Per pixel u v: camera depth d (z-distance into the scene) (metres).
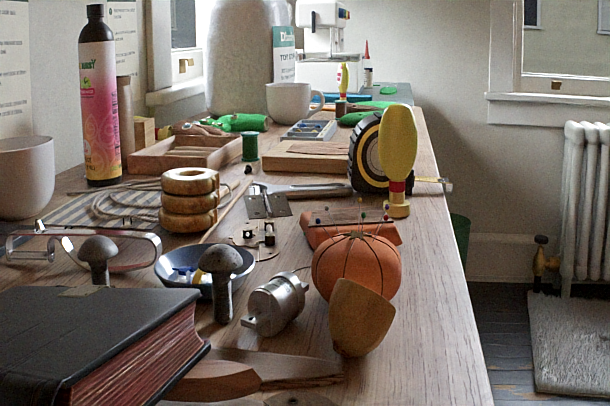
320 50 1.839
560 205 2.262
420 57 2.338
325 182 0.742
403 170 0.590
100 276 0.387
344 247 0.390
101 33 0.699
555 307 2.101
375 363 0.330
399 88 2.031
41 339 0.241
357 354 0.325
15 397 0.193
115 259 0.489
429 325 0.372
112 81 0.722
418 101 2.376
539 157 2.327
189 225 0.538
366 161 0.664
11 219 0.592
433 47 2.320
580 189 2.169
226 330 0.370
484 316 2.139
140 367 0.241
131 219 0.575
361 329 0.317
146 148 0.852
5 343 0.240
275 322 0.356
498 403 1.604
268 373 0.315
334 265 0.381
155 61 1.188
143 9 1.153
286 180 0.755
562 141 2.294
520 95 2.245
